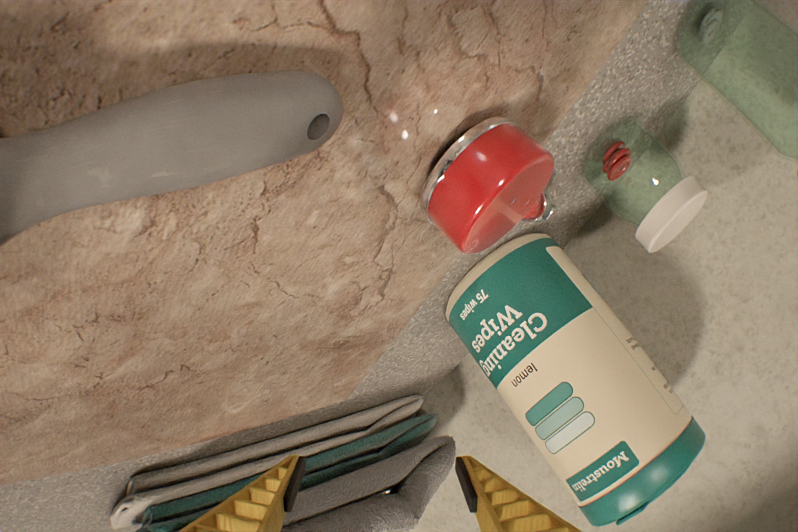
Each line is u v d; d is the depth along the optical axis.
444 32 0.178
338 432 0.470
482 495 0.132
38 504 0.281
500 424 0.536
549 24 0.204
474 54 0.196
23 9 0.089
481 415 0.554
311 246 0.238
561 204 0.371
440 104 0.210
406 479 0.471
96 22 0.105
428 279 0.336
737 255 0.351
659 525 0.405
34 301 0.160
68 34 0.102
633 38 0.250
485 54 0.199
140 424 0.274
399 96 0.193
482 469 0.154
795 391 0.314
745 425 0.348
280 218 0.210
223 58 0.139
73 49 0.107
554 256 0.362
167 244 0.184
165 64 0.129
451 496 0.596
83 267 0.165
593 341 0.323
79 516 0.336
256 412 0.352
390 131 0.206
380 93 0.187
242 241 0.208
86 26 0.104
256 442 0.407
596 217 0.441
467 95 0.214
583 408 0.309
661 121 0.360
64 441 0.239
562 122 0.280
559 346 0.325
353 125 0.192
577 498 0.319
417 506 0.451
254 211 0.198
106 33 0.110
